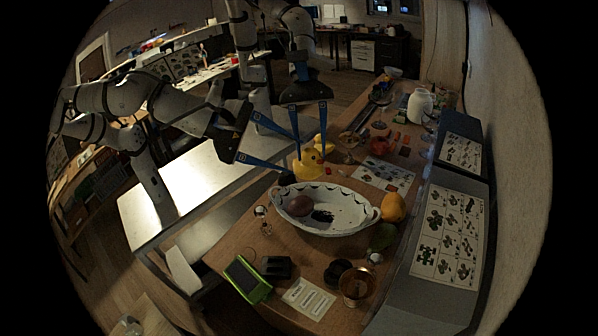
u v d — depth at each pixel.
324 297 0.487
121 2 2.173
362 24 3.633
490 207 0.391
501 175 0.364
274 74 4.027
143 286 1.214
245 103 0.327
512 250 0.208
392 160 0.824
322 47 4.573
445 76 1.308
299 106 2.893
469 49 1.033
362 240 0.596
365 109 1.121
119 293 1.131
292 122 0.566
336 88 3.256
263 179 1.453
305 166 0.559
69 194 2.073
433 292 0.246
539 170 0.171
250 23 0.748
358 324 0.426
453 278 0.252
